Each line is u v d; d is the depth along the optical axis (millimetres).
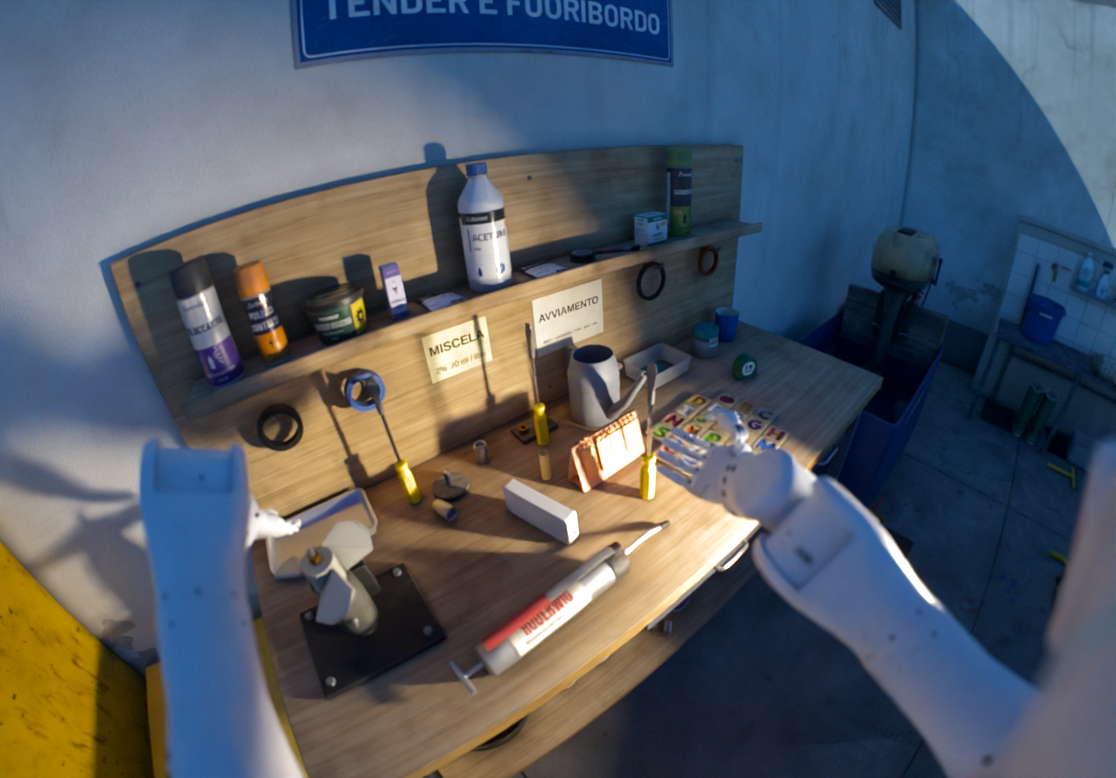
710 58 1083
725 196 1313
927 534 1643
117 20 278
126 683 503
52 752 209
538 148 885
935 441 2185
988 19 1659
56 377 397
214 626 201
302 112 567
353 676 514
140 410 533
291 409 694
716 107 1175
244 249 573
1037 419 1960
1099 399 1762
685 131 1135
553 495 872
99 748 308
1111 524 64
